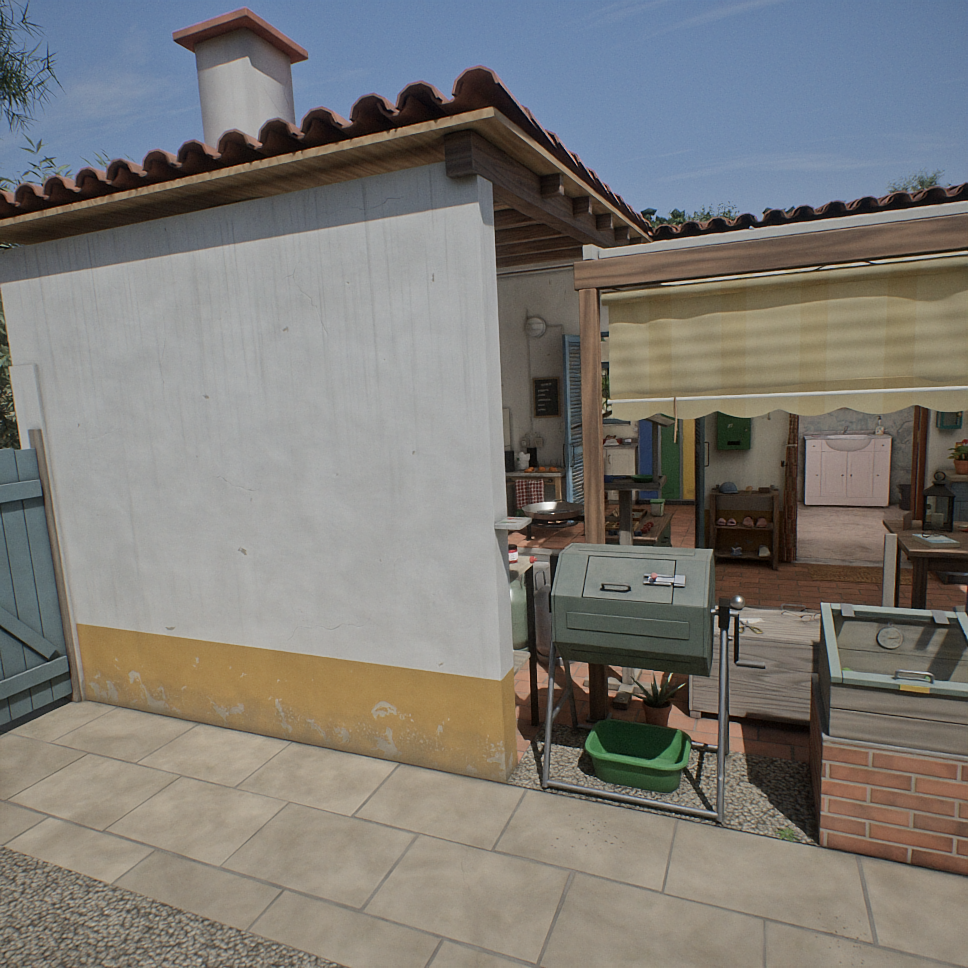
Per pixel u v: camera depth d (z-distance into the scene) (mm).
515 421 6636
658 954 1921
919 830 2192
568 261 5865
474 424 2582
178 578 3351
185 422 3165
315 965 1941
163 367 3163
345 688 3043
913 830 2199
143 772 3011
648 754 2922
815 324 2659
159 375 3181
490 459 2579
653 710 3111
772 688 3077
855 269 2545
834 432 8273
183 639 3407
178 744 3245
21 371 3534
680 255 2768
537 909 2107
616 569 2578
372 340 2698
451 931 2039
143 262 3107
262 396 2961
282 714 3222
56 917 2175
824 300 2636
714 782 2722
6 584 3418
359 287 2683
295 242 2766
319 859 2387
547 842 2415
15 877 2371
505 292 6463
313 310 2785
